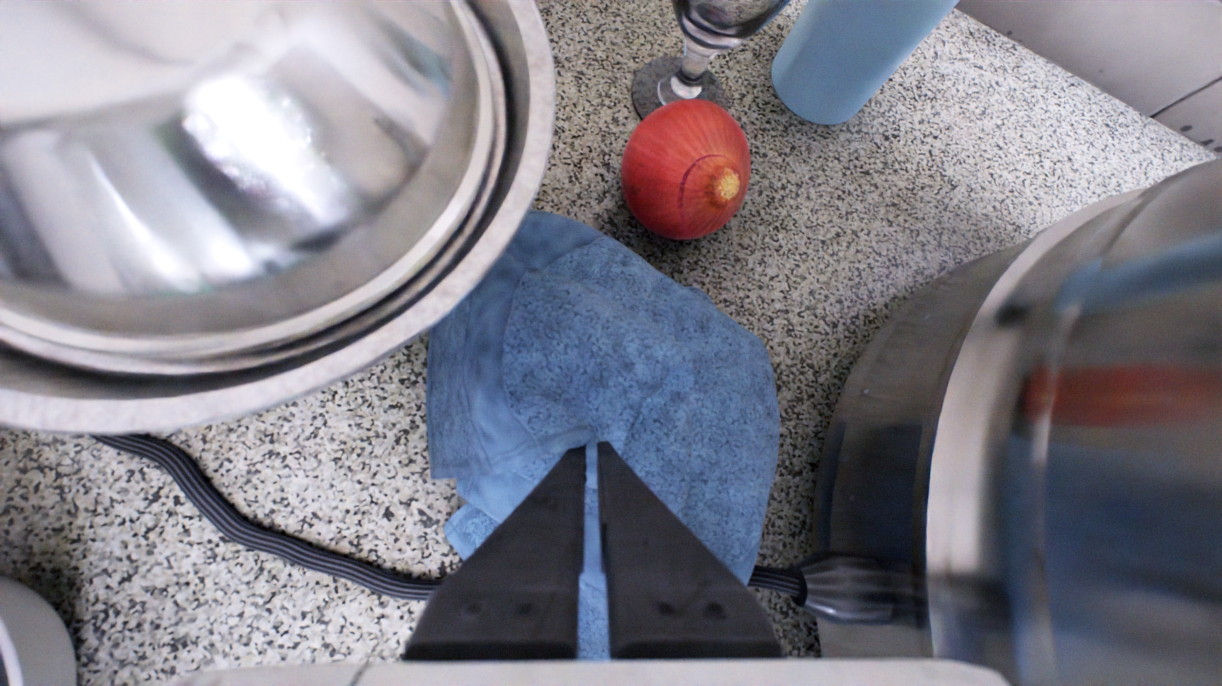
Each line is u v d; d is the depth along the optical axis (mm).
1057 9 339
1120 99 369
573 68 291
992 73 350
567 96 286
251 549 205
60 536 195
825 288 283
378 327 119
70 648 166
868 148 314
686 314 210
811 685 61
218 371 118
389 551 213
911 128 324
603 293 207
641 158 217
